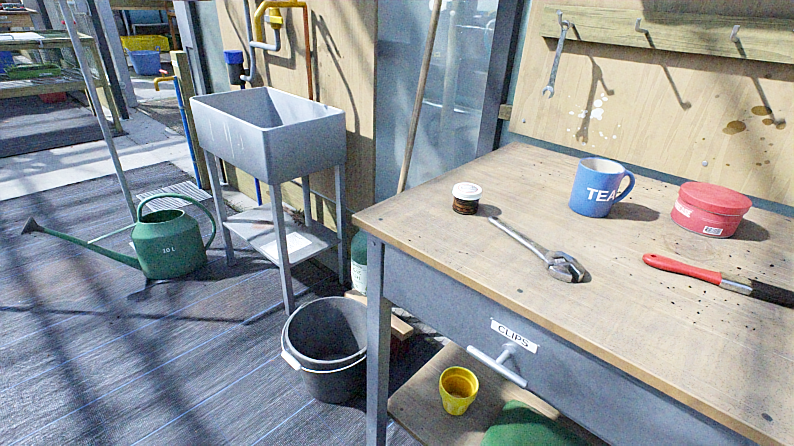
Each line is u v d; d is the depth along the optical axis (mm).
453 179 909
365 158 1647
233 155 1487
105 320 1645
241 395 1375
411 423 1057
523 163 1013
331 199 1920
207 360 1494
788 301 565
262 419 1302
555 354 565
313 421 1303
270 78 1907
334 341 1517
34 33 3301
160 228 1781
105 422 1272
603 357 494
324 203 2043
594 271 626
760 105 790
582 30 932
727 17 761
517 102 1124
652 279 615
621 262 651
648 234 732
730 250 696
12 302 1712
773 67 759
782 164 798
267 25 1776
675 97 877
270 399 1366
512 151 1086
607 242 702
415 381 1170
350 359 1214
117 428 1256
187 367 1464
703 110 852
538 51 1037
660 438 501
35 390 1358
